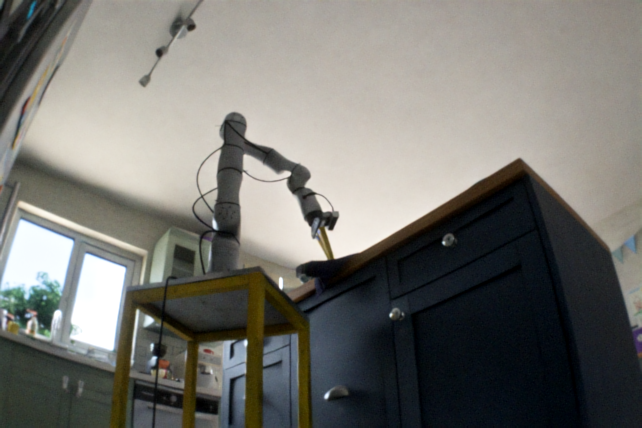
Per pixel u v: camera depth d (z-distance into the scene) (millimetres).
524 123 3078
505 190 1080
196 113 2951
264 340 1679
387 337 1214
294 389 1430
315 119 3046
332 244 4359
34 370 2164
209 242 3775
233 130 1655
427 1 2301
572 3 2219
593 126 3076
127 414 2437
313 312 1515
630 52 2461
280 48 2562
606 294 1143
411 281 1223
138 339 3307
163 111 2915
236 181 1540
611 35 2371
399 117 3044
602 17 2268
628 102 2842
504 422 859
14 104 914
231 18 2370
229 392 1727
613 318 1107
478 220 1127
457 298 1093
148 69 2616
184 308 1325
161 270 3429
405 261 1278
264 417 1508
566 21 2333
